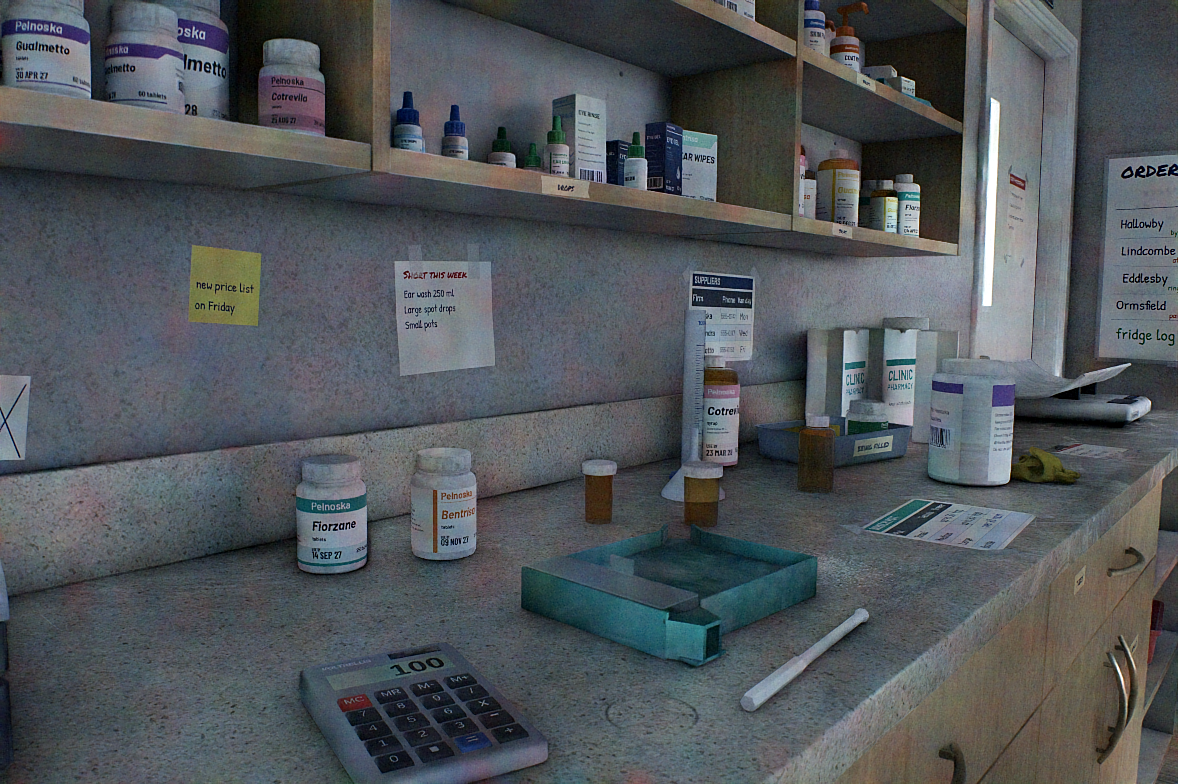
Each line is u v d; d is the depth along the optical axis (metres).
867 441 1.406
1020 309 3.240
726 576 0.755
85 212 0.773
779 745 0.506
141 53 0.622
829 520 1.040
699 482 0.994
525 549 0.903
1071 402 1.920
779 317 1.720
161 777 0.459
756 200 1.314
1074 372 3.482
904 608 0.739
